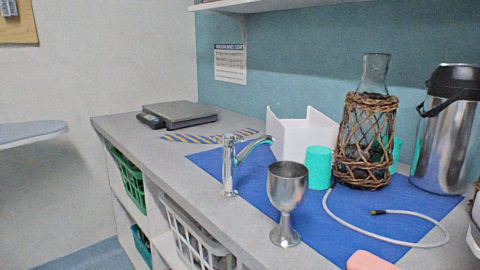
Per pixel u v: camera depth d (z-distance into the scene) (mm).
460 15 708
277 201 481
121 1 1379
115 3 1364
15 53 1166
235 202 657
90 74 1369
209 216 603
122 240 1597
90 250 1576
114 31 1391
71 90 1333
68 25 1263
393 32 837
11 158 1243
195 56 1714
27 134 996
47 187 1364
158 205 1083
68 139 1374
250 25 1301
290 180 461
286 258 488
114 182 1508
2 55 1140
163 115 1217
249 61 1354
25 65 1198
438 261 483
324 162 698
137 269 1395
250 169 827
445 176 671
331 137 801
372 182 688
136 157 910
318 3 952
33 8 1168
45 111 1285
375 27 875
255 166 847
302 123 1086
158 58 1569
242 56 1386
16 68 1180
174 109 1323
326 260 484
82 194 1479
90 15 1309
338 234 549
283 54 1182
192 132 1163
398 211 615
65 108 1334
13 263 1344
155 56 1555
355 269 443
